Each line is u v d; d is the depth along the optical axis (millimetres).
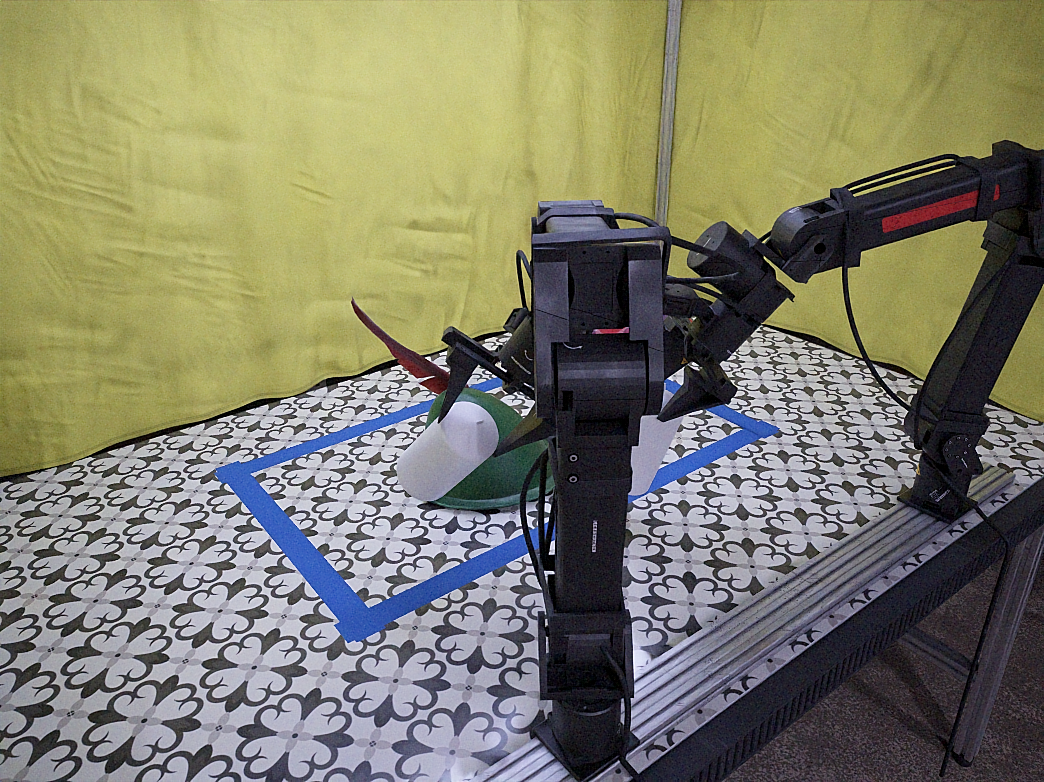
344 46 1279
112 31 1075
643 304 528
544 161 1598
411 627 891
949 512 1022
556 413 554
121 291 1197
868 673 1743
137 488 1155
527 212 1594
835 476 1152
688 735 761
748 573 965
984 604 1932
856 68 1392
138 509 1108
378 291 1473
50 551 1028
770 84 1511
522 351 789
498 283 1619
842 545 980
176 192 1197
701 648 830
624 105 1656
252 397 1393
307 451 1239
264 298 1325
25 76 1041
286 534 1049
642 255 529
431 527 1057
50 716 794
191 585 963
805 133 1489
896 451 1212
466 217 1529
